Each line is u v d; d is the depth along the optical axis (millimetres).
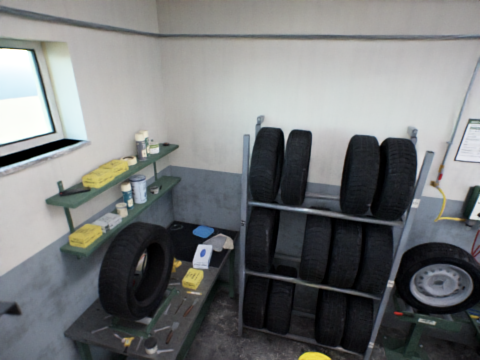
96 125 1875
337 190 2551
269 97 2383
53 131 1787
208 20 2265
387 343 2813
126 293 1596
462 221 2376
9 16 1296
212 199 2935
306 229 2215
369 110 2224
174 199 3061
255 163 2001
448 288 2270
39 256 1596
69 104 1743
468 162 2189
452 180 2269
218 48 2331
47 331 1719
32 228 1532
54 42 1603
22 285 1522
